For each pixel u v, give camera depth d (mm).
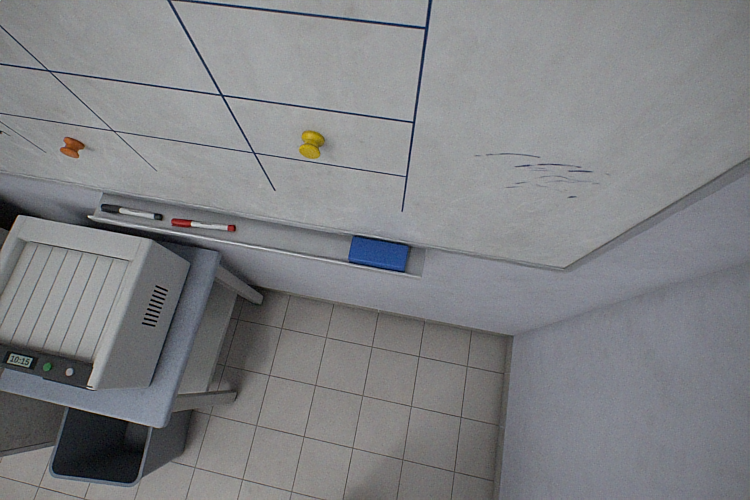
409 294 1251
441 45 308
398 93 369
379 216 660
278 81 387
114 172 715
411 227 677
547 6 262
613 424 827
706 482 579
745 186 417
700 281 660
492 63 315
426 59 324
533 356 1336
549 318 1175
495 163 445
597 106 335
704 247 563
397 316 1709
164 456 1424
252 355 1691
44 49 414
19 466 1606
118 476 1309
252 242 800
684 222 510
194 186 700
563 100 336
